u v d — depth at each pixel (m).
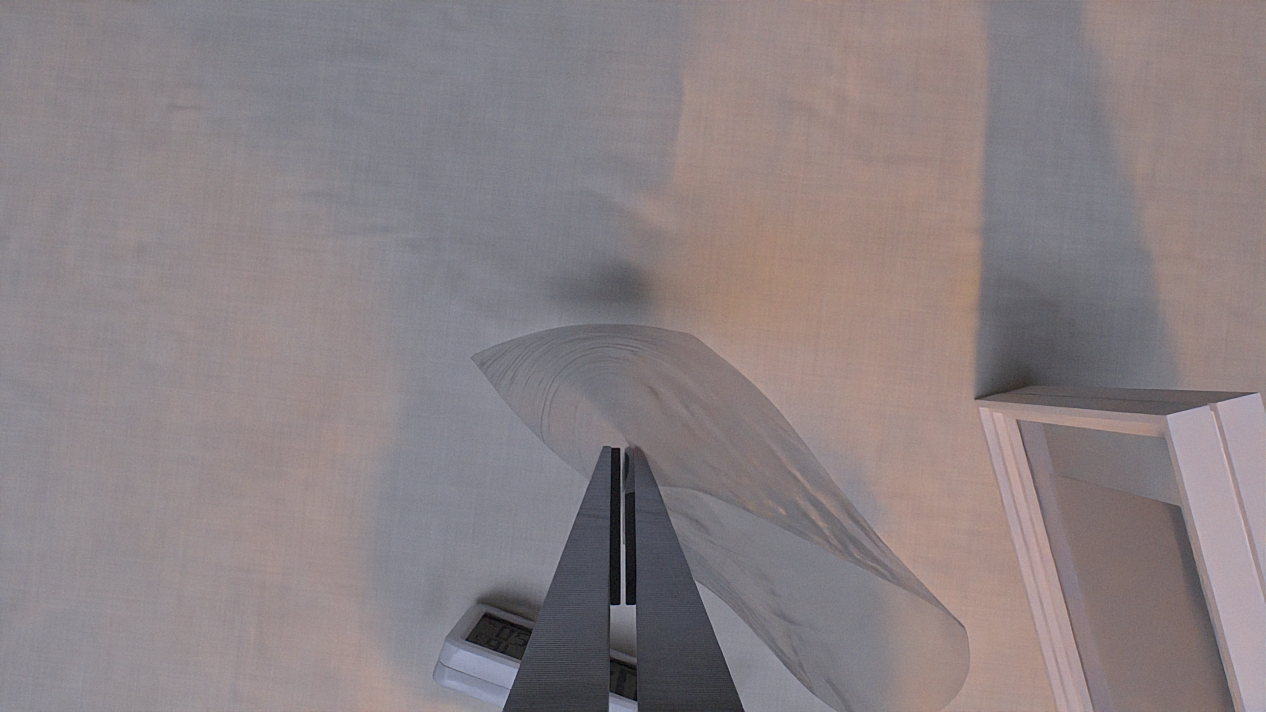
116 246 0.581
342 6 0.580
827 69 0.571
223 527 0.575
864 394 0.566
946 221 0.566
